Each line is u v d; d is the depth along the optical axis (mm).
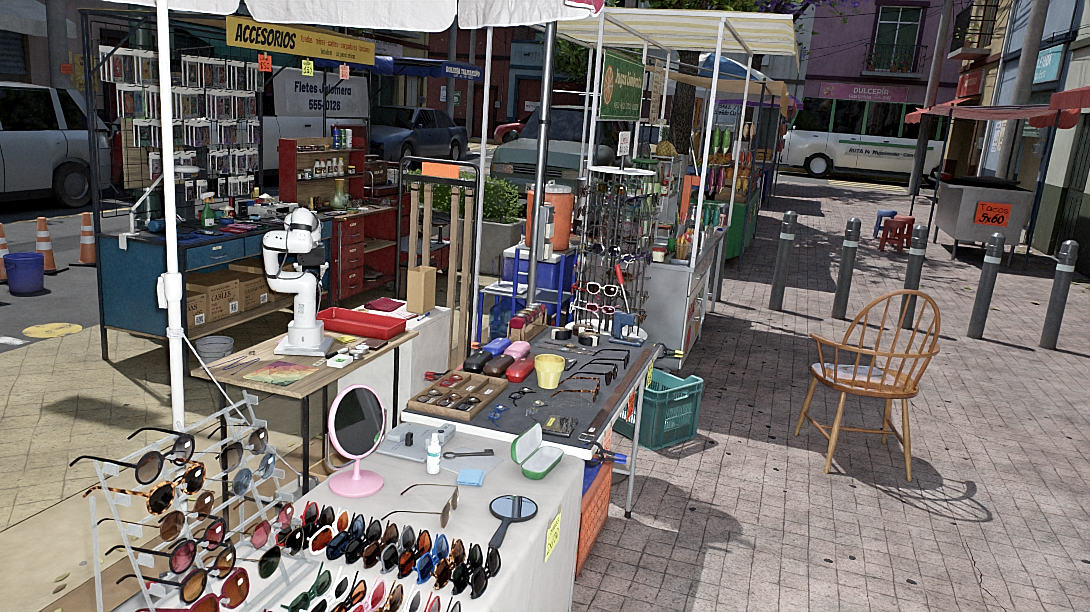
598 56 4524
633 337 3257
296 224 2815
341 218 5825
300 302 2963
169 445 3688
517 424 2322
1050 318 6543
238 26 4084
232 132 5415
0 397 4080
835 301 7069
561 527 1974
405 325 3348
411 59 7125
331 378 2756
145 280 4511
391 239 6840
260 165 5837
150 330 4575
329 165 6394
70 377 4415
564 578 2085
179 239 4468
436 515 1781
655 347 3189
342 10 2952
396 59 6564
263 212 5438
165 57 2014
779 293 7176
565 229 4932
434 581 1538
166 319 4520
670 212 6690
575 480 2033
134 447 3643
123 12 4153
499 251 7745
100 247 4568
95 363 4655
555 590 2020
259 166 5841
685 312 4685
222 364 2804
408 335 3304
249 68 5486
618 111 5107
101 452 3571
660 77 6326
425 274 3672
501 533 1706
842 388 3883
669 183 6160
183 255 4390
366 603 1456
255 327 5571
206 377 2702
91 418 3913
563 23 5267
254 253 4951
